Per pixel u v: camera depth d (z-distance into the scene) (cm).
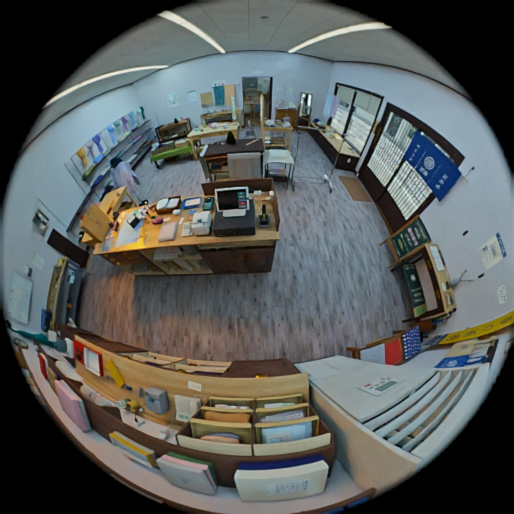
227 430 40.7
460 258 89.7
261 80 614.2
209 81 266.8
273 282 201.2
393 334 162.6
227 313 182.9
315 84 284.6
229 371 104.5
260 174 240.6
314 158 345.6
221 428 41.1
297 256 218.0
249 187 142.8
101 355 71.6
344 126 305.1
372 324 172.6
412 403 24.4
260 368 116.4
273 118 423.0
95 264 206.4
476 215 53.8
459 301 85.9
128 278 197.9
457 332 72.1
